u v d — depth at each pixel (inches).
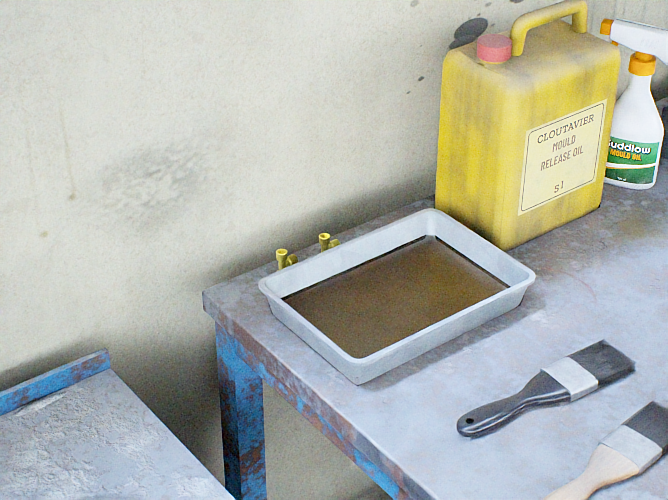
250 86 57.88
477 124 58.98
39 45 50.21
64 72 51.49
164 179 57.30
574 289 59.33
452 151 61.23
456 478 49.06
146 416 54.80
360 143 64.06
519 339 56.21
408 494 49.83
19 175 52.44
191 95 56.03
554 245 62.34
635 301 58.57
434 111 66.38
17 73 50.18
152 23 53.02
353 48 60.74
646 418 51.07
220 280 62.44
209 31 55.02
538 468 49.54
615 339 56.24
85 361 56.33
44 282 55.81
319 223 64.92
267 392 68.56
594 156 62.23
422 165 67.78
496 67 57.60
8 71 49.89
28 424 54.34
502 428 51.42
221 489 51.22
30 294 55.64
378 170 65.82
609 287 59.47
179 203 58.51
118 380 56.77
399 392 53.22
